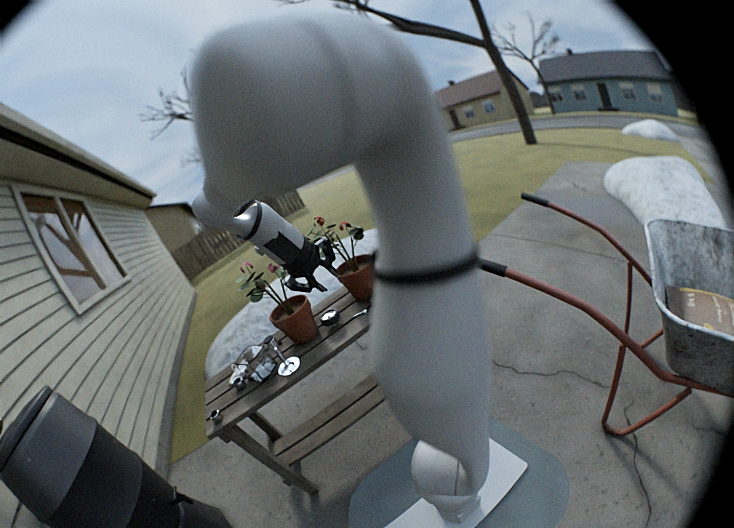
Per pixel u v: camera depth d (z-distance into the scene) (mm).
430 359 140
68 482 366
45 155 998
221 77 56
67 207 1785
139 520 503
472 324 132
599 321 388
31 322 829
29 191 991
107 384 1315
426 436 178
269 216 408
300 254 478
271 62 53
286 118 67
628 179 967
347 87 68
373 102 78
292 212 8951
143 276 3047
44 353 858
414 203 125
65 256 2326
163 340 2646
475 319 132
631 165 924
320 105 68
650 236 318
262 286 723
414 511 459
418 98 85
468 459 196
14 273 767
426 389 146
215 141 86
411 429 184
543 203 725
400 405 168
